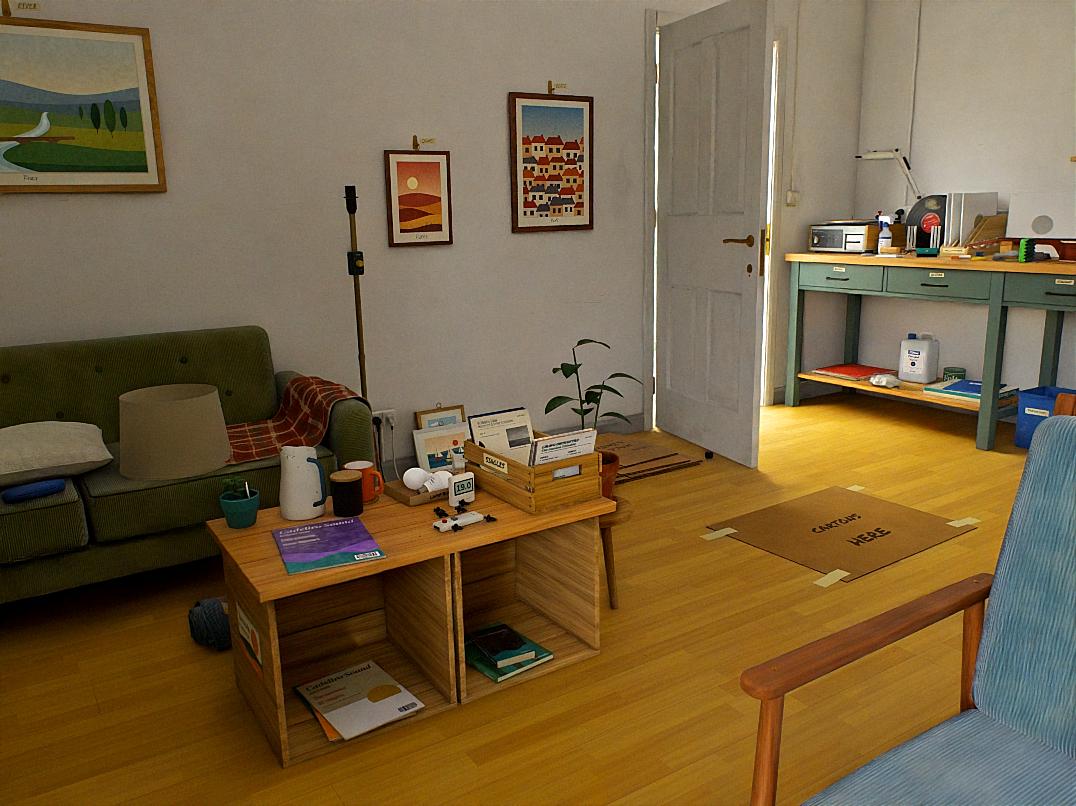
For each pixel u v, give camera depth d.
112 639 2.495
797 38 4.781
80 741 2.012
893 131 5.011
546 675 2.249
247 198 3.344
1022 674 1.289
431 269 3.821
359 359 3.386
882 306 5.233
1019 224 4.290
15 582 2.385
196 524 2.610
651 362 4.596
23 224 2.959
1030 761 1.219
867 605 2.596
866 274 4.575
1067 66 4.189
